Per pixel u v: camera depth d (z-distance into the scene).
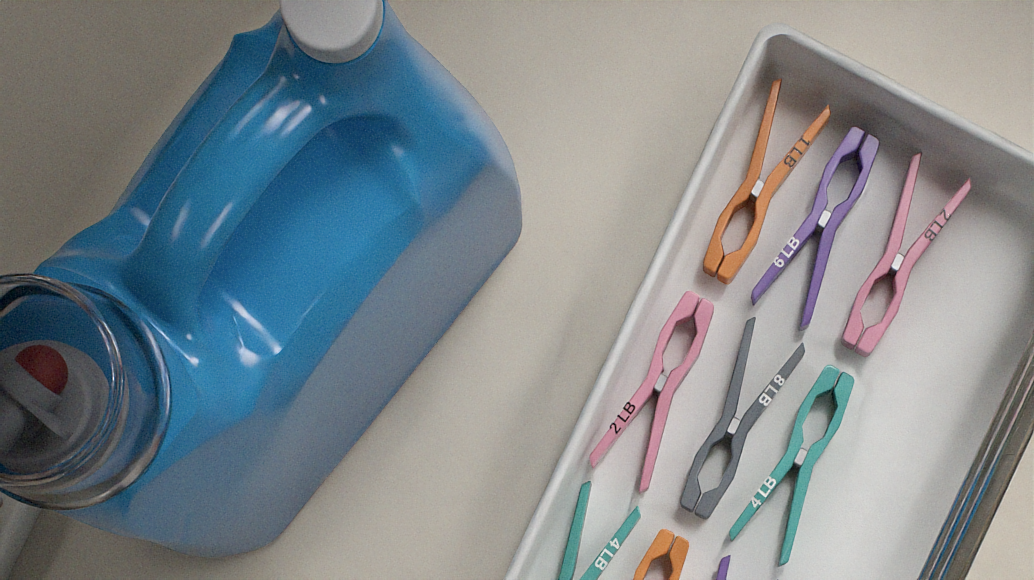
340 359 0.838
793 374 0.977
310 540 0.981
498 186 0.869
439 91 0.784
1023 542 0.981
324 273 0.789
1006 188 0.979
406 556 0.980
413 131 0.777
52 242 0.986
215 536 0.877
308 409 0.850
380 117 0.763
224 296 0.787
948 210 0.964
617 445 0.976
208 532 0.864
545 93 0.988
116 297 0.761
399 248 0.803
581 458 0.970
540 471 0.982
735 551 0.974
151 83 0.988
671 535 0.959
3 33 0.989
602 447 0.960
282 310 0.791
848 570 0.974
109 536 0.981
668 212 0.986
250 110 0.733
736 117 0.960
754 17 0.989
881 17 0.989
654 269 0.935
